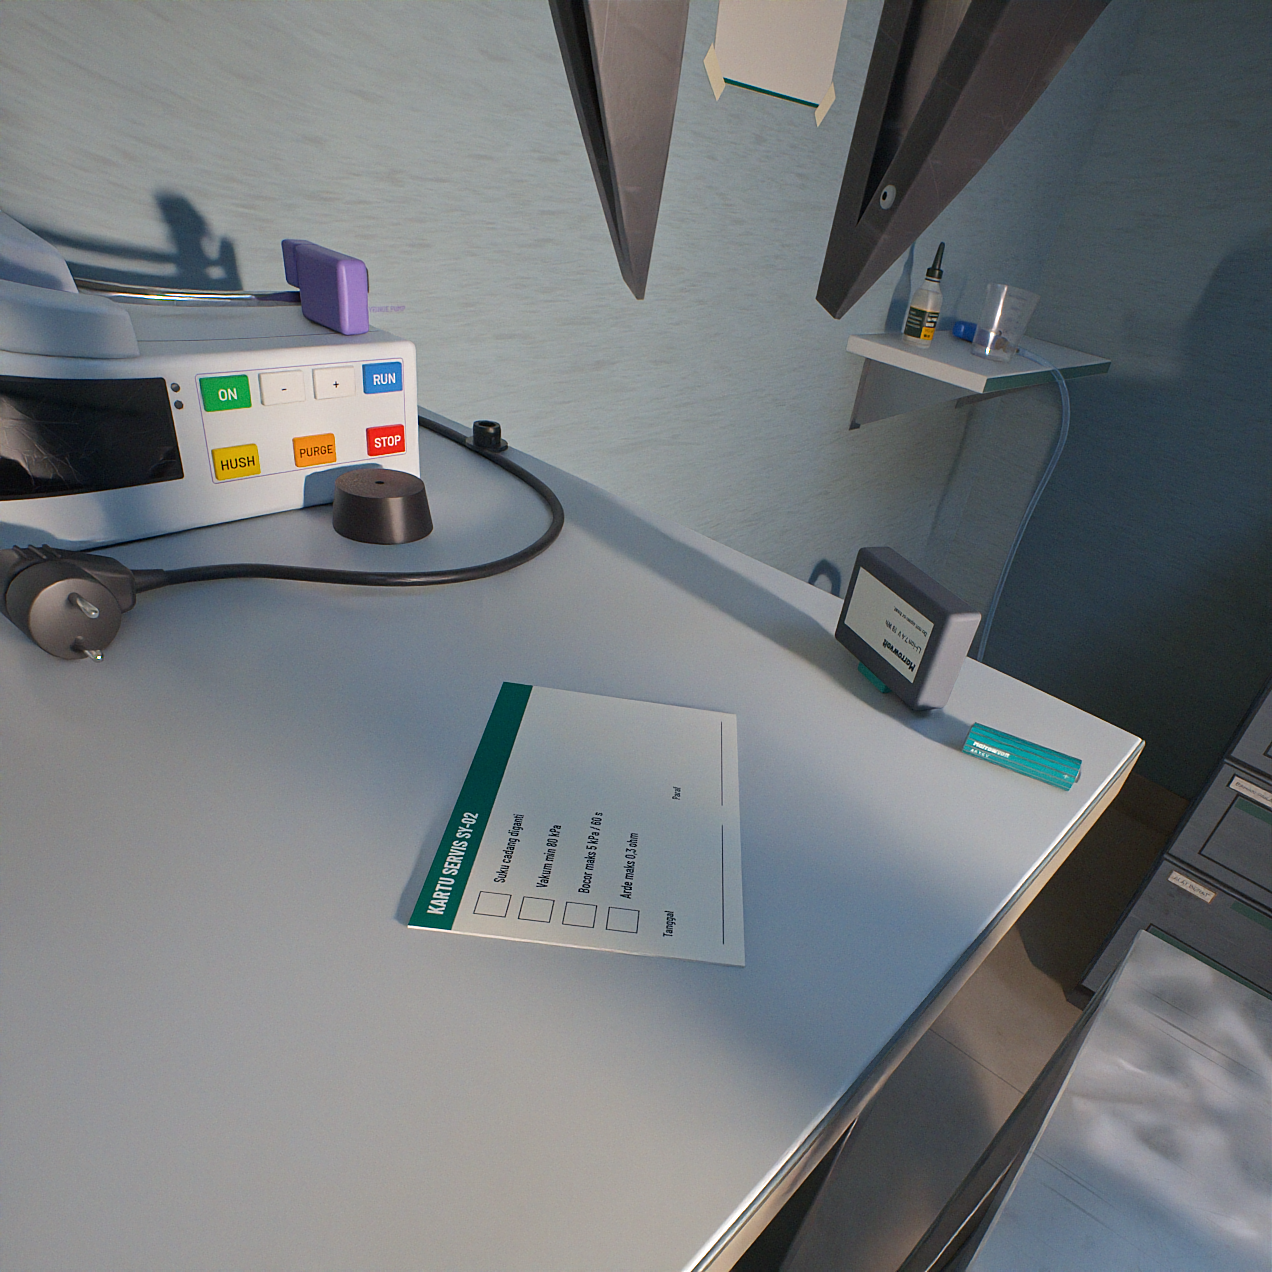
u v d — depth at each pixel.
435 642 0.394
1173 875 1.153
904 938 0.286
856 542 1.552
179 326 0.444
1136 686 1.778
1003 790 0.364
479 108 0.662
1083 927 1.585
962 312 1.420
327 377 0.453
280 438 0.455
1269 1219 0.344
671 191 0.842
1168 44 1.390
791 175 0.955
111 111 0.524
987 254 1.385
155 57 0.530
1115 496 1.656
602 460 0.965
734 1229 0.203
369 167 0.623
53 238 0.524
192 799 0.290
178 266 0.567
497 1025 0.237
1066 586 1.791
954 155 0.162
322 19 0.574
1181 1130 0.373
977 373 1.114
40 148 0.512
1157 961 0.457
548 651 0.403
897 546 1.699
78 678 0.335
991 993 1.424
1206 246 1.417
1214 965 1.164
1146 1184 0.349
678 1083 0.230
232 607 0.394
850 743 0.376
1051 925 1.577
